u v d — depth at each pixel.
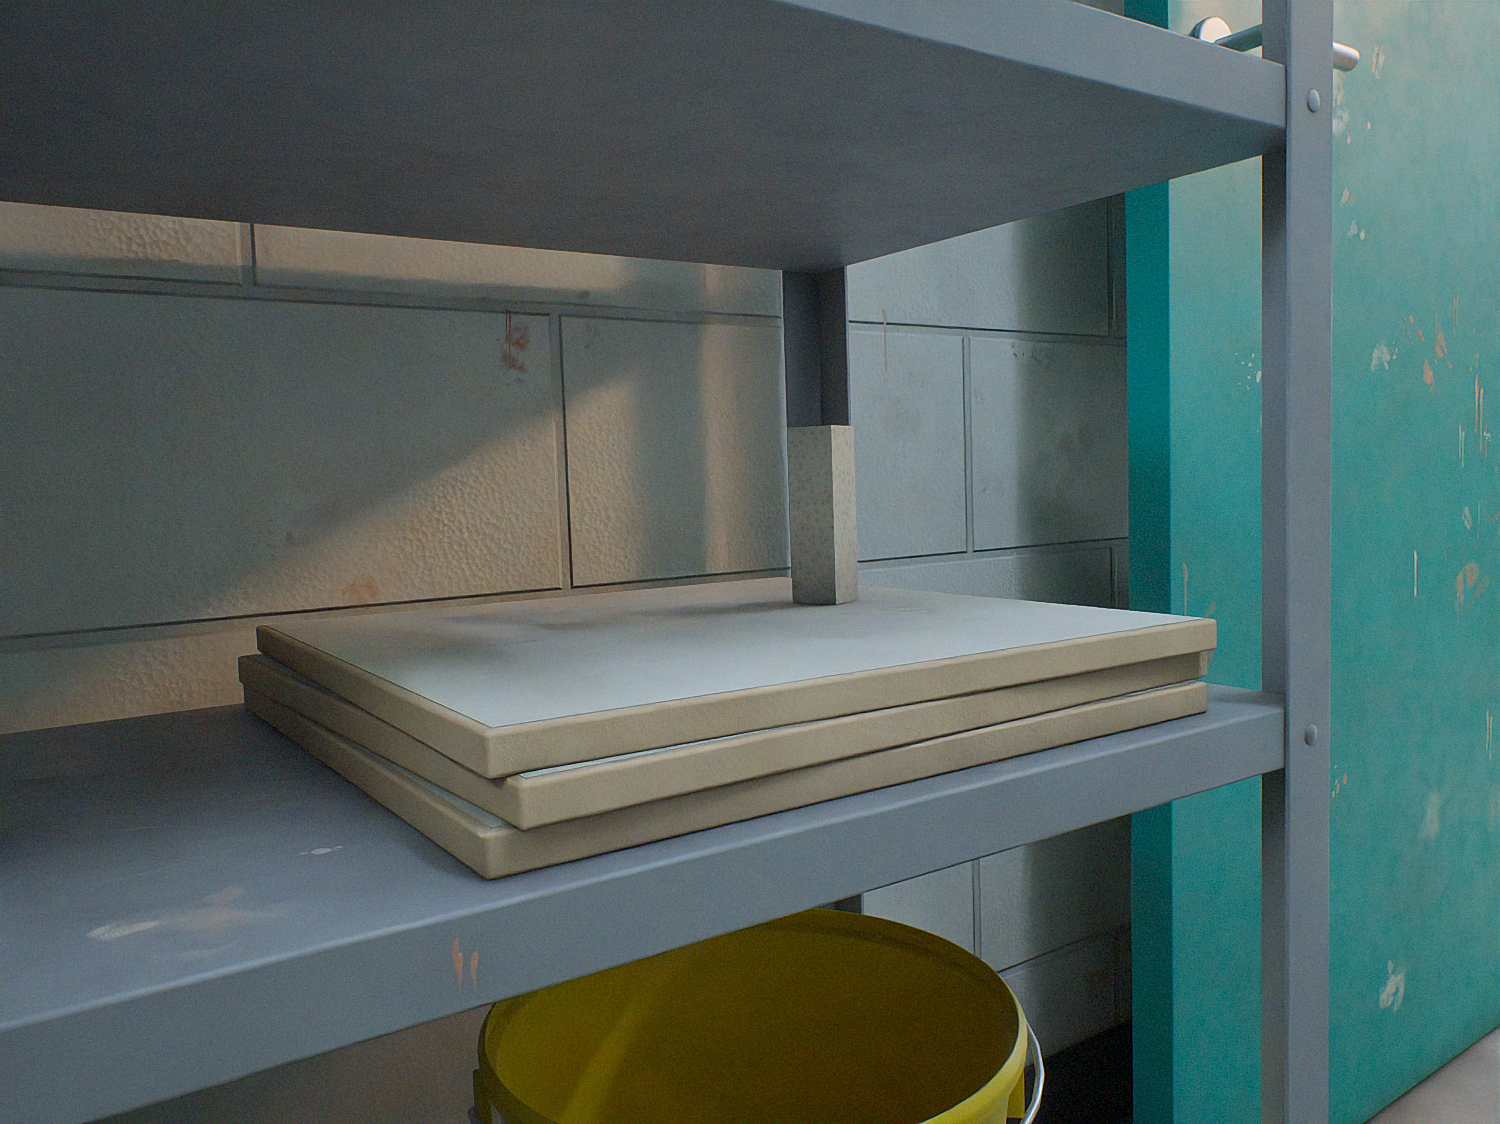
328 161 0.532
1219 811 0.986
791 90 0.455
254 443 0.702
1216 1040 0.998
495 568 0.792
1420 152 1.150
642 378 0.850
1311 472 0.553
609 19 0.379
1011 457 1.072
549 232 0.699
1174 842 0.949
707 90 0.451
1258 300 0.989
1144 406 0.938
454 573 0.776
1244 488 0.988
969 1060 0.644
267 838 0.399
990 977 0.639
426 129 0.489
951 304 1.020
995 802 0.445
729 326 0.891
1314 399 0.551
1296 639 0.552
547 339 0.807
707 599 0.701
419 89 0.439
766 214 0.670
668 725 0.383
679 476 0.872
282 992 0.299
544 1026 0.656
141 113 0.456
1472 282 1.231
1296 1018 0.567
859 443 0.969
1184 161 0.582
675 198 0.624
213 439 0.689
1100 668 0.500
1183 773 0.511
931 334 1.009
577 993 0.683
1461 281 1.215
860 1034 0.713
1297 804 0.559
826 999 0.724
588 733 0.367
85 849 0.394
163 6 0.357
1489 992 1.333
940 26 0.411
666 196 0.619
